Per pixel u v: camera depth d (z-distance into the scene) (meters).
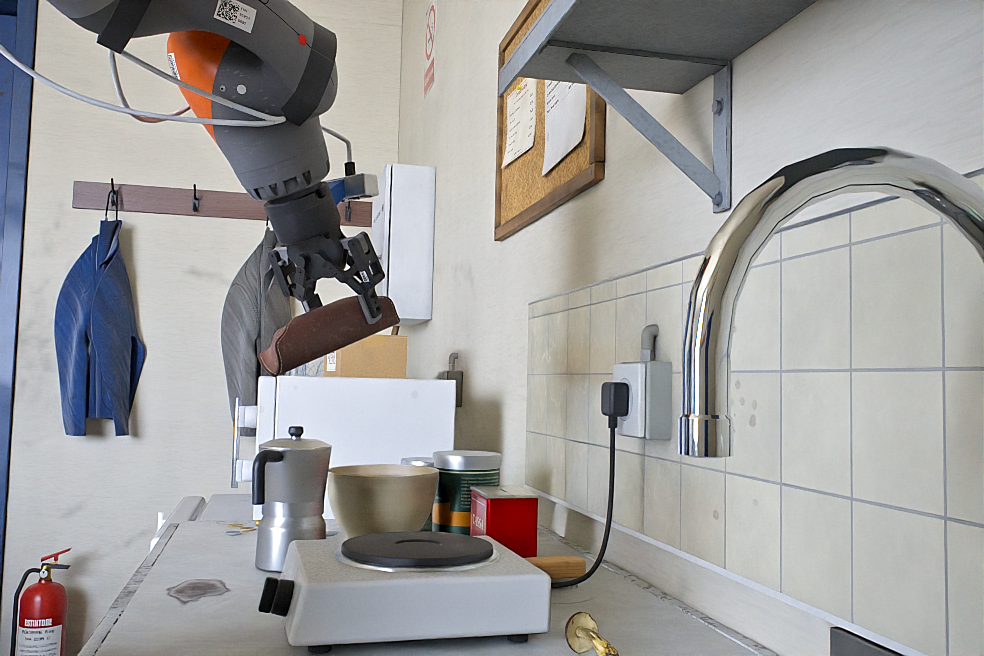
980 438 0.572
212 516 1.697
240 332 3.309
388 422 1.620
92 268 3.189
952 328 0.599
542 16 0.827
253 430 3.222
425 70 2.954
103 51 3.339
